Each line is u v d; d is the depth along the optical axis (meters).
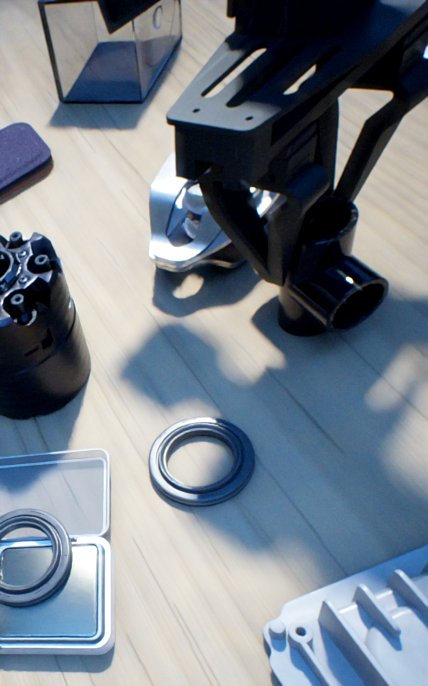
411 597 0.288
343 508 0.346
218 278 0.447
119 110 0.571
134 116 0.561
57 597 0.352
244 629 0.330
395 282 0.403
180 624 0.341
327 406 0.377
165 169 0.440
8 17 0.702
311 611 0.318
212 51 0.567
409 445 0.352
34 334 0.377
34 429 0.433
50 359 0.397
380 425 0.362
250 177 0.284
